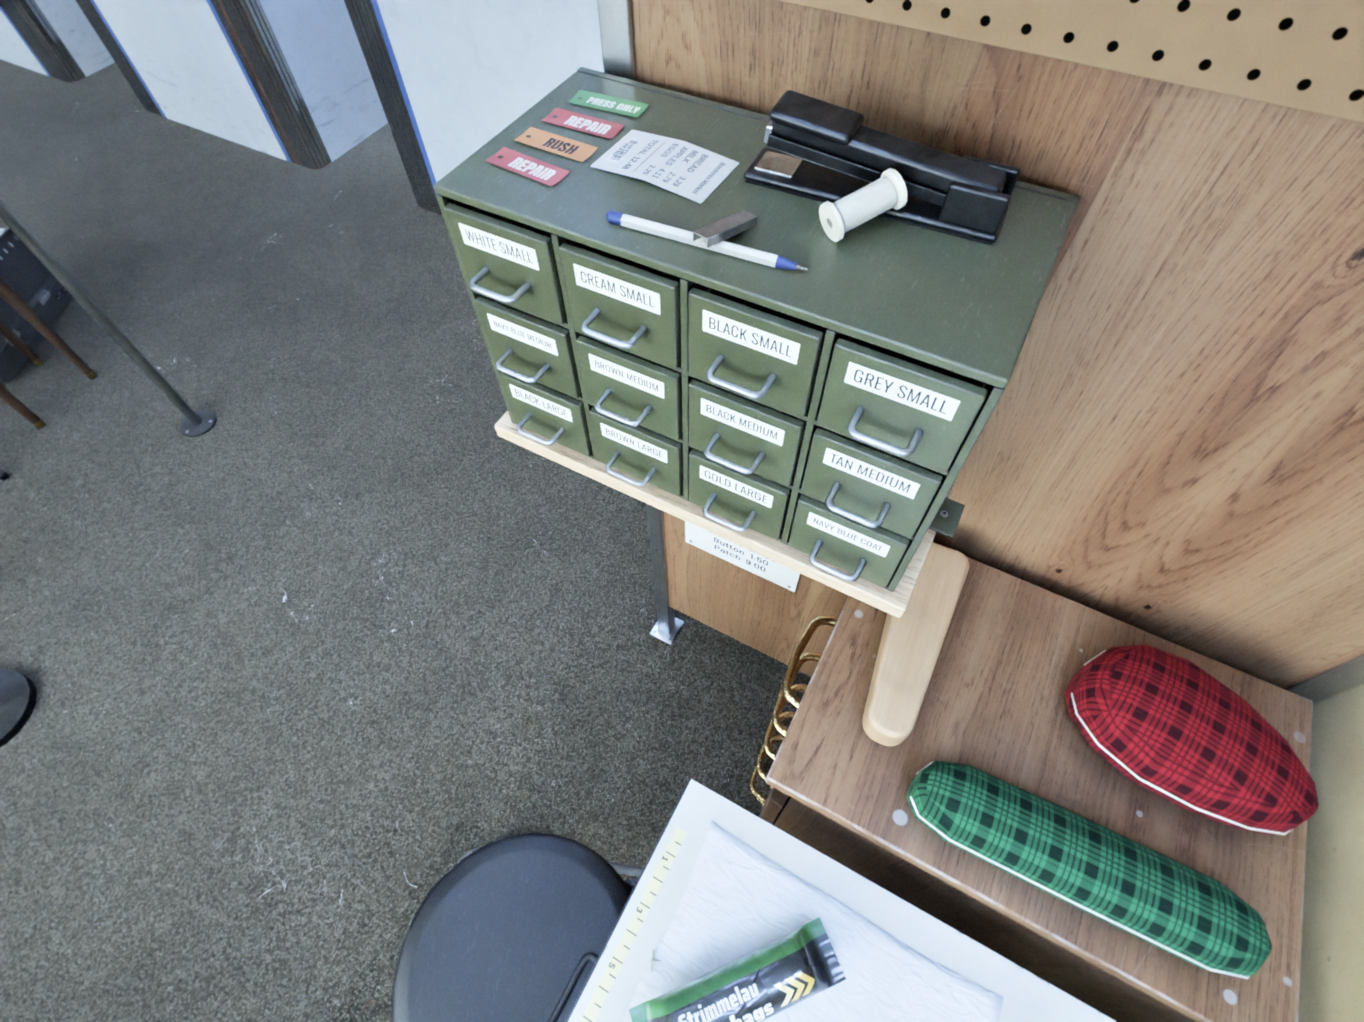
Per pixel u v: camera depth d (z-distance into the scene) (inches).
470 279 22.29
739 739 59.24
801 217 18.81
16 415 81.04
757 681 62.02
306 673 63.12
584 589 67.35
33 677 63.33
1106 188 19.40
